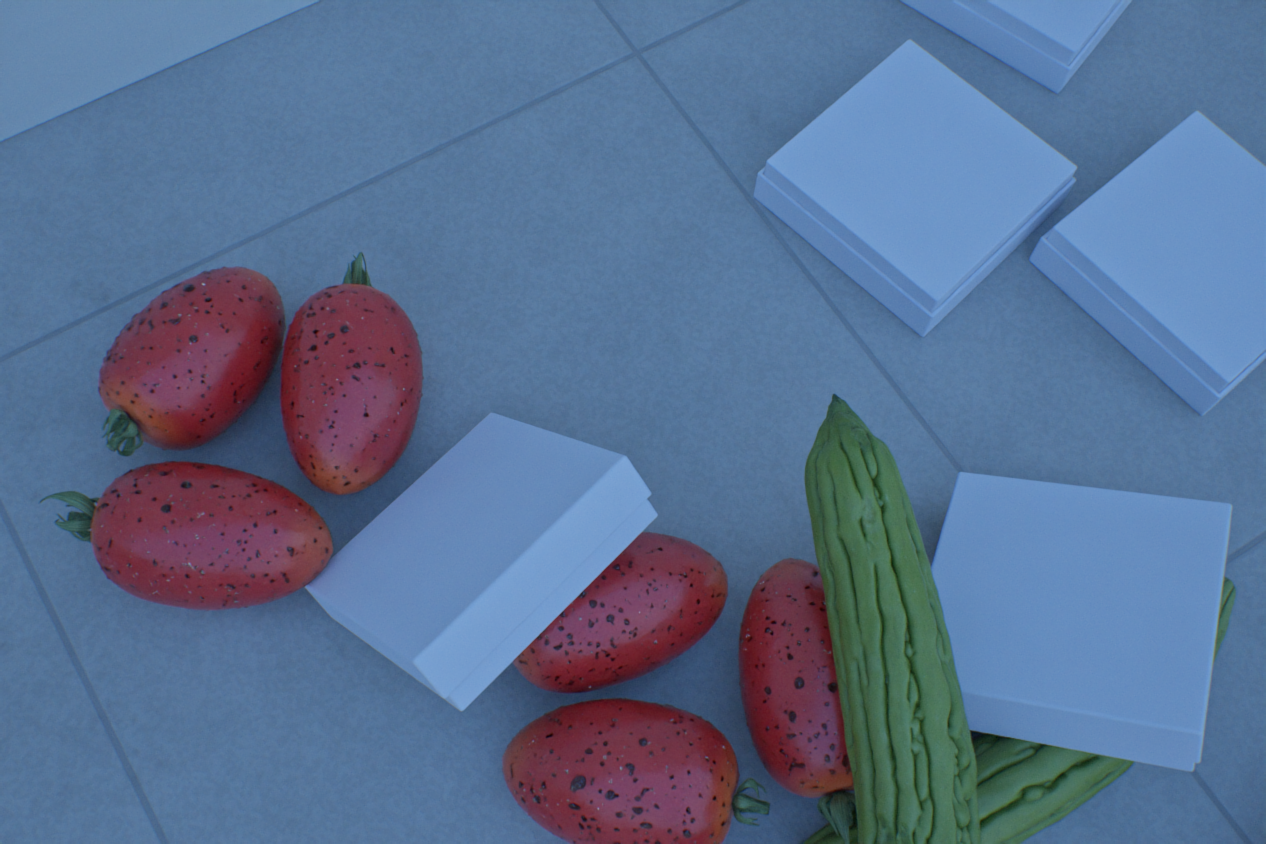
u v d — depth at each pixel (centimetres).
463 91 57.9
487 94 57.9
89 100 56.7
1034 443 52.4
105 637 48.0
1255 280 52.8
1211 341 51.6
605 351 53.3
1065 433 52.6
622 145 57.1
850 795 44.1
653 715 43.5
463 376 52.6
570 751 42.8
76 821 45.5
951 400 53.0
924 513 51.1
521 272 54.5
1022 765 44.0
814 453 44.5
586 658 44.3
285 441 51.2
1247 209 54.1
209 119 56.8
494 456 47.4
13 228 54.4
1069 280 54.3
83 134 56.3
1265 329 51.9
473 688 41.5
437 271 54.4
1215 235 53.5
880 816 39.7
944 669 41.4
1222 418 53.2
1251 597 50.3
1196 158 55.0
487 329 53.4
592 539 42.8
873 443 43.8
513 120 57.4
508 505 44.3
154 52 56.6
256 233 54.8
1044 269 55.2
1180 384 52.9
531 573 41.8
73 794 45.9
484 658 41.4
